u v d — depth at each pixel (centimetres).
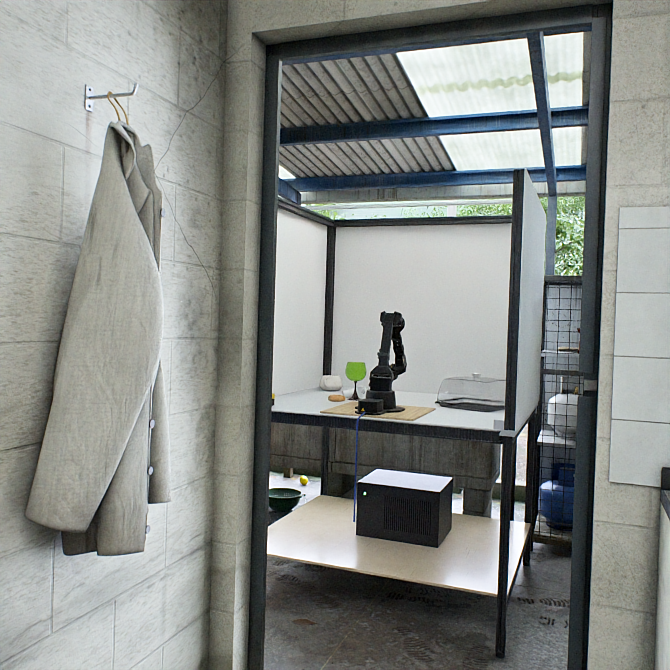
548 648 262.6
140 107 157.9
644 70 156.1
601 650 159.9
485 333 363.3
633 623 157.4
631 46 157.0
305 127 415.5
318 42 193.8
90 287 130.0
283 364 343.8
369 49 192.4
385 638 266.5
